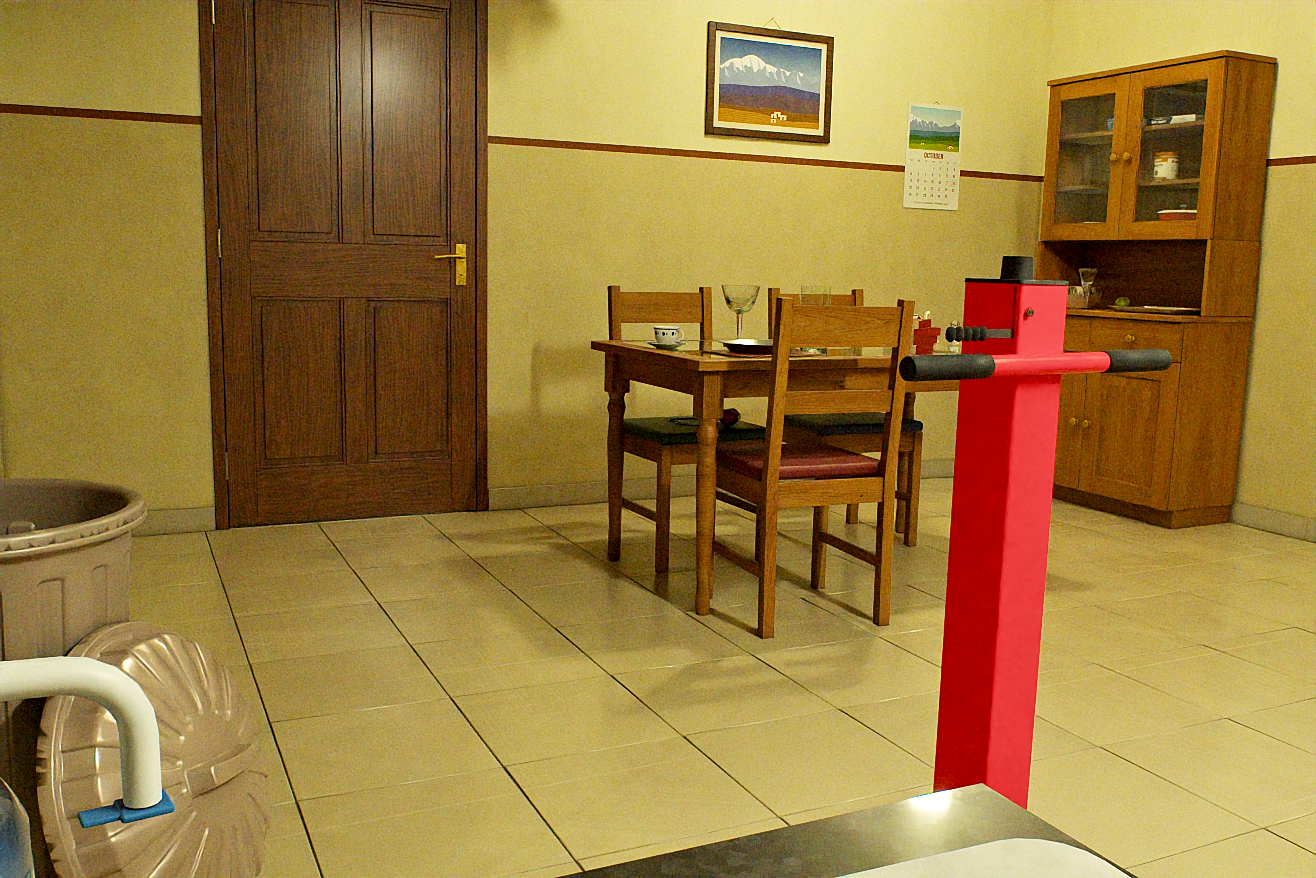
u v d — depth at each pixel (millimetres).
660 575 3771
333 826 2050
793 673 2888
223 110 4036
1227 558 4169
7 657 1542
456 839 2017
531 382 4687
